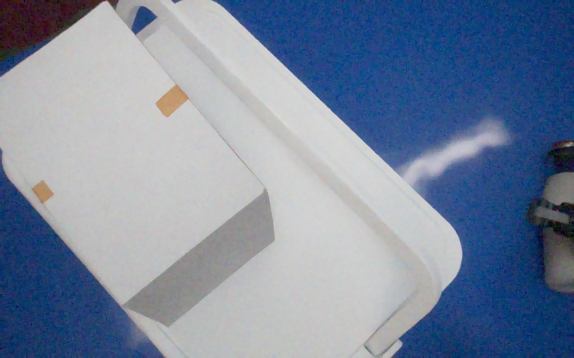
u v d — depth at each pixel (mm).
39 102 407
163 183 392
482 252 813
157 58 580
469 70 880
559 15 902
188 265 406
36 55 416
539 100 868
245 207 391
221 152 396
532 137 854
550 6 906
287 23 900
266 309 521
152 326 518
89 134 401
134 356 781
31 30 864
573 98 869
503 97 869
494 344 783
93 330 789
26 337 787
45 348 784
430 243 535
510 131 856
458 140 853
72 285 804
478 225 823
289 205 544
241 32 599
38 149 399
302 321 518
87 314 794
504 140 853
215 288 523
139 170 394
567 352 781
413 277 527
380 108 866
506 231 820
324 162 477
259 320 519
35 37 881
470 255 812
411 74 879
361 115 863
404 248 463
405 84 875
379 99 869
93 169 395
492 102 868
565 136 854
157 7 517
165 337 515
